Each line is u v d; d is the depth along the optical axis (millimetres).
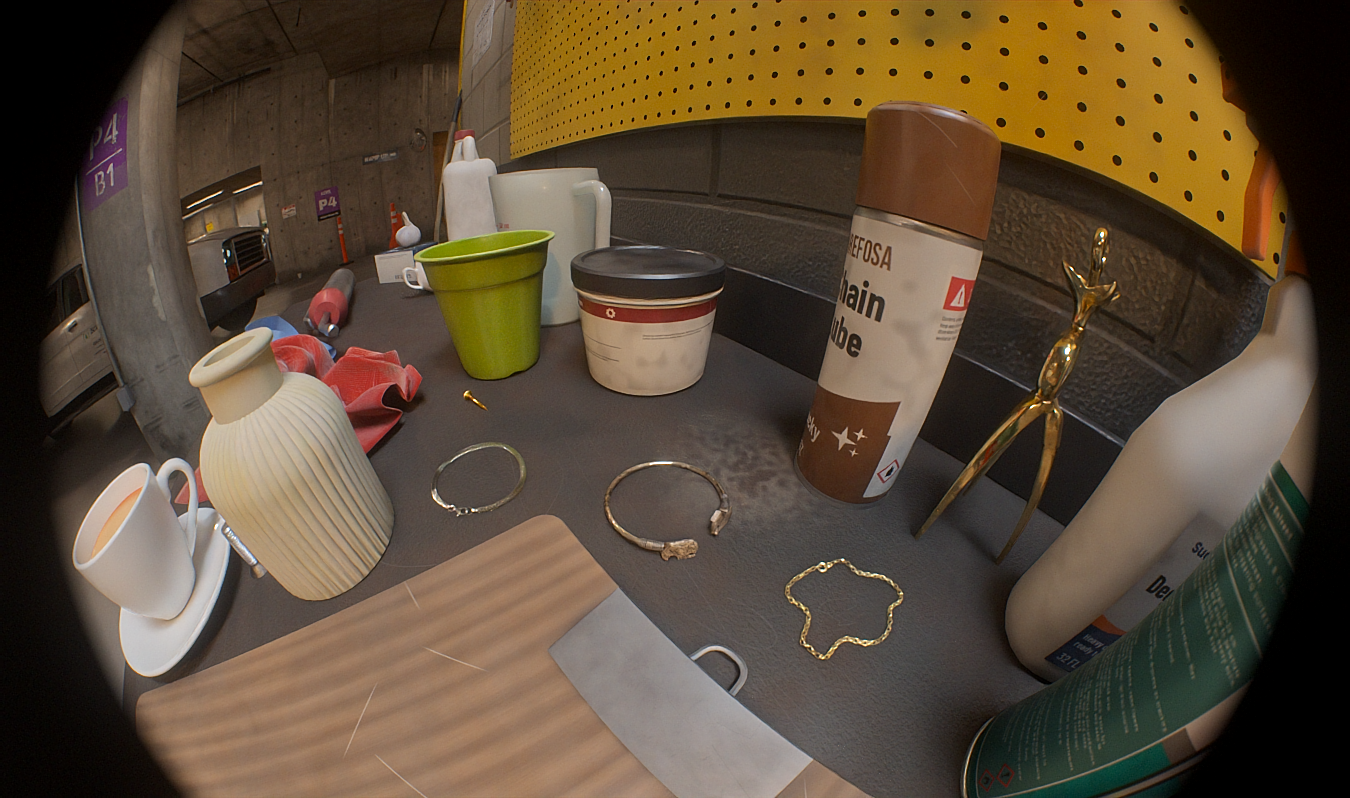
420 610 120
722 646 123
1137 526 58
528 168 679
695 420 260
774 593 150
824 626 134
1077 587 78
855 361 159
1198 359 73
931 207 110
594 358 277
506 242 309
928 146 100
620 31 319
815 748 89
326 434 112
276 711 53
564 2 368
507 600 134
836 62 185
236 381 76
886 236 128
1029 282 166
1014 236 164
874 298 142
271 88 2766
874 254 136
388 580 131
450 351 335
